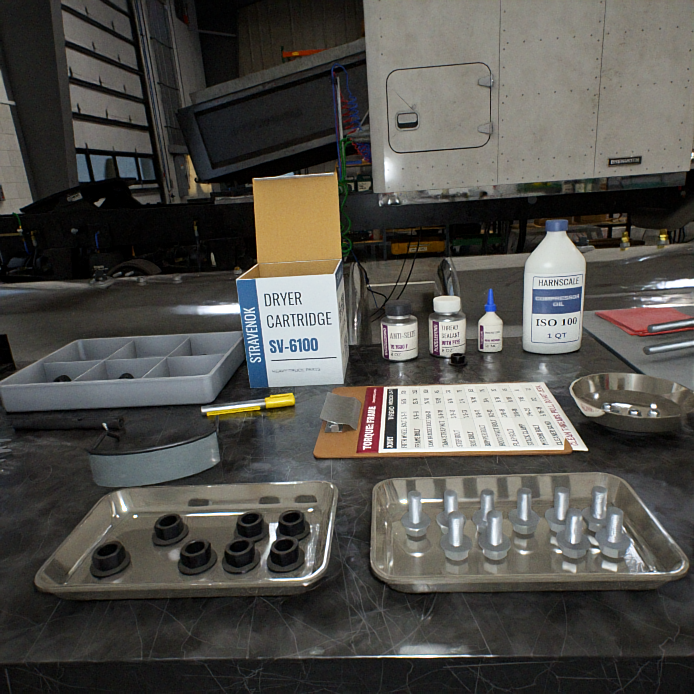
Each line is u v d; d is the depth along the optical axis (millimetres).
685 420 651
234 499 566
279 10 15190
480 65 3188
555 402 779
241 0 15029
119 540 531
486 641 403
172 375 989
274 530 529
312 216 1009
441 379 904
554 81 3199
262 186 1012
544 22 3111
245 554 472
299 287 868
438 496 552
